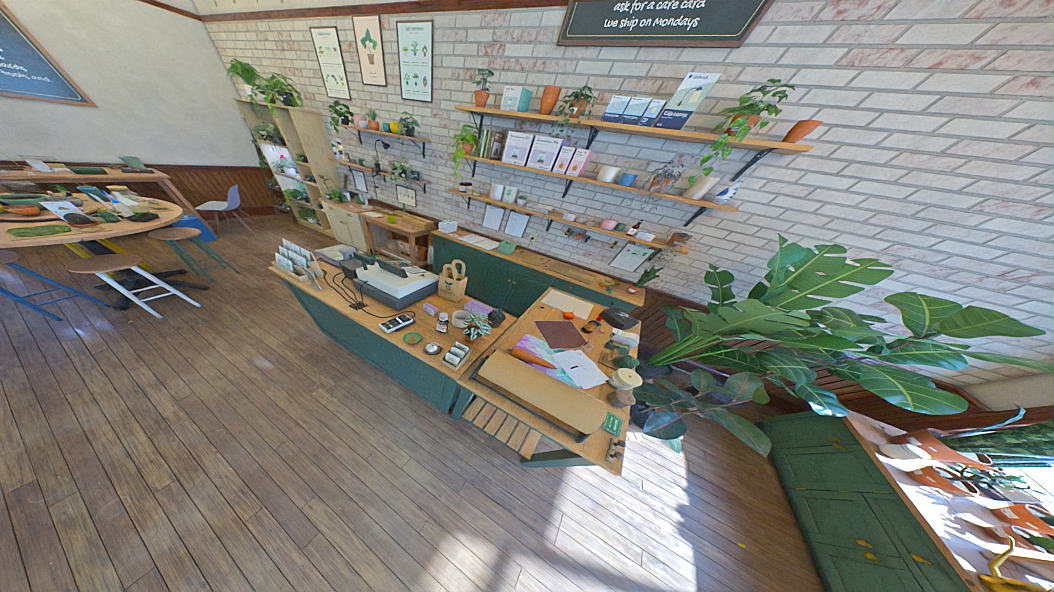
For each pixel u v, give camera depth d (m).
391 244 3.137
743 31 1.000
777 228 1.337
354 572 0.967
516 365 0.815
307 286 1.260
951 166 0.966
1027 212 0.948
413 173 2.194
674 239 1.483
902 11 0.830
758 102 1.019
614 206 1.680
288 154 3.227
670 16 1.066
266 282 2.478
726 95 1.132
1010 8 0.751
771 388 1.954
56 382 1.391
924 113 0.926
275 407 1.455
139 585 0.868
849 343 0.987
